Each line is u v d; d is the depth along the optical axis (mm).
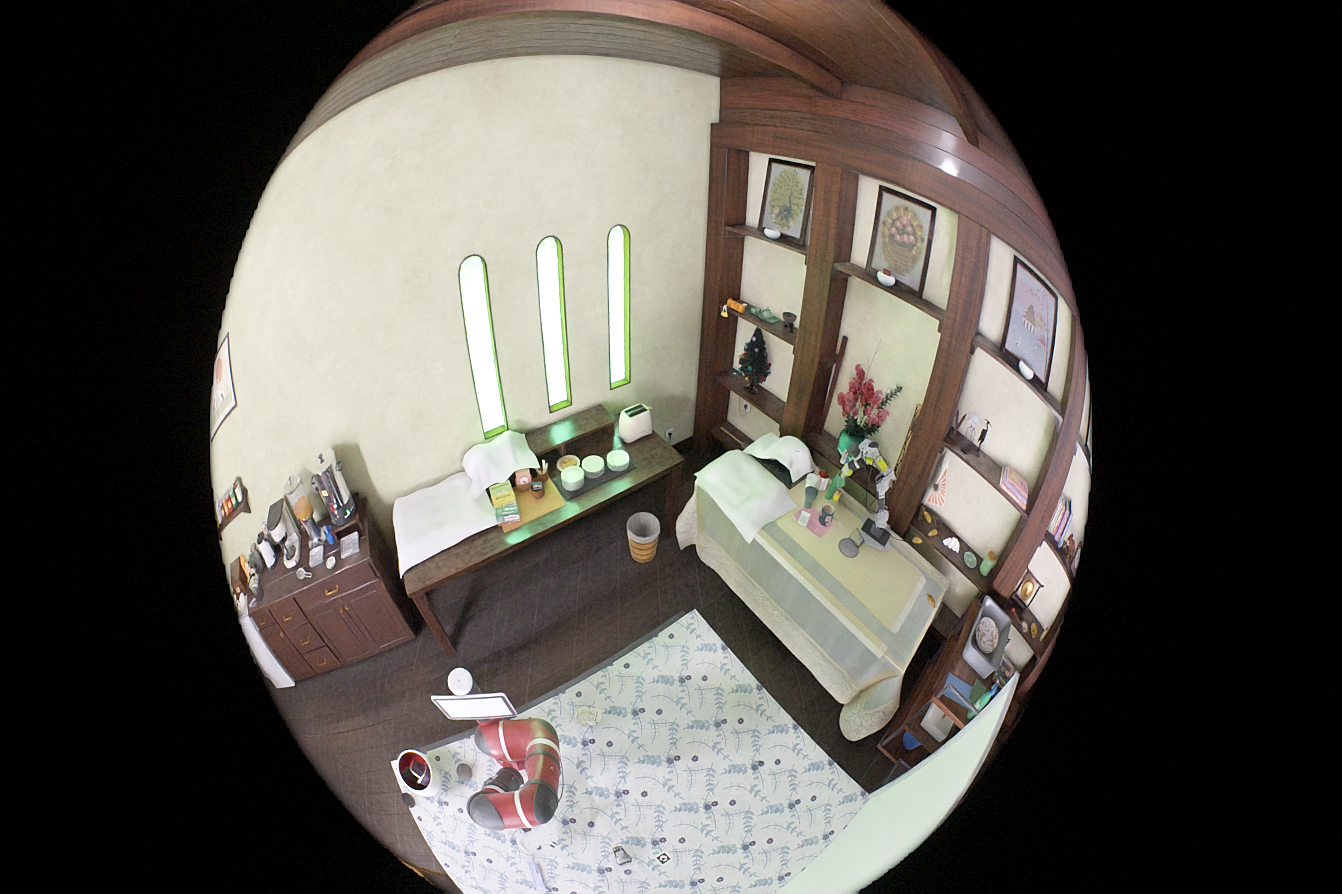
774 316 3137
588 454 2947
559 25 1209
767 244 2956
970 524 2004
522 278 2398
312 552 1757
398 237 1760
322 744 1309
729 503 2536
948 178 1323
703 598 2872
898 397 2309
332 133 1070
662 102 2323
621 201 2558
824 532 2341
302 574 1621
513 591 2845
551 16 854
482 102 1662
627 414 3001
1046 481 1195
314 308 1541
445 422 2472
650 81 2183
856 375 2541
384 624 2106
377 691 1961
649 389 3506
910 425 2301
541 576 2974
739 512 2467
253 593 1277
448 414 2464
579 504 2568
